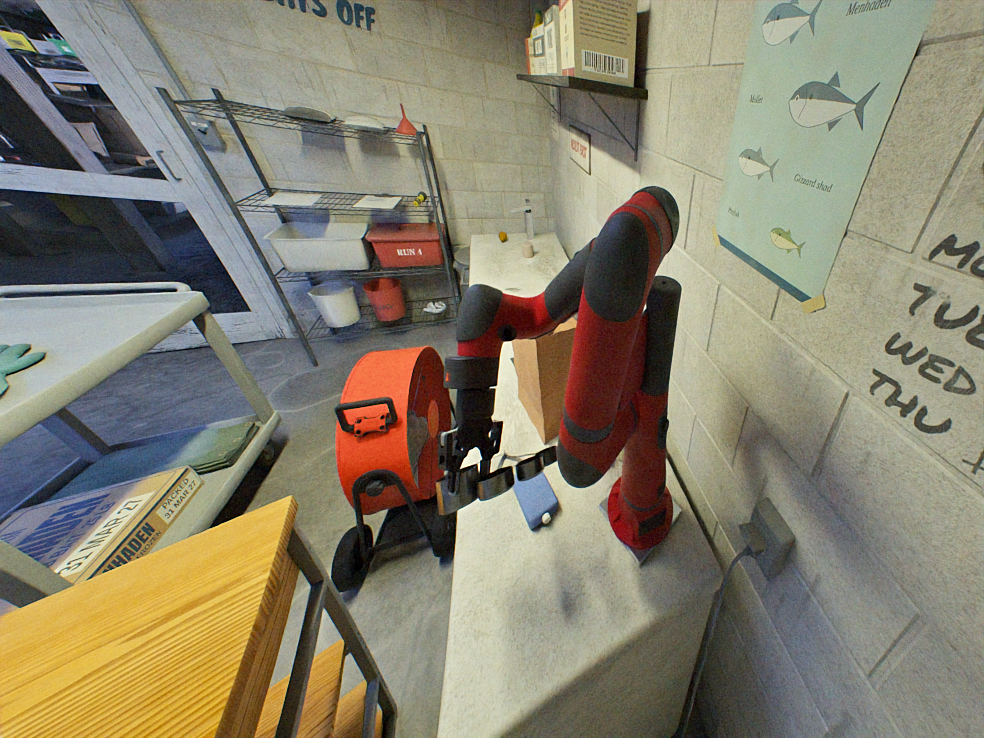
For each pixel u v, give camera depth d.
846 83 0.534
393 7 2.313
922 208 0.462
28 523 1.484
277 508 0.797
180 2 2.062
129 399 2.286
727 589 1.041
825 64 0.561
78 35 2.026
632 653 0.804
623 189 1.472
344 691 1.340
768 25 0.658
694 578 0.860
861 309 0.548
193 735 0.569
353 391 1.431
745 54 0.722
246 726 0.682
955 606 0.492
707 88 0.849
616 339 0.480
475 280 1.979
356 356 2.713
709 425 1.027
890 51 0.479
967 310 0.433
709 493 1.073
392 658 1.401
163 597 0.686
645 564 0.871
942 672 0.522
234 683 0.604
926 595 0.521
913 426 0.502
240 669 0.617
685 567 0.877
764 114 0.686
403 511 1.820
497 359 0.687
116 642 0.647
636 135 1.269
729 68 0.775
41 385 1.275
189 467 1.642
